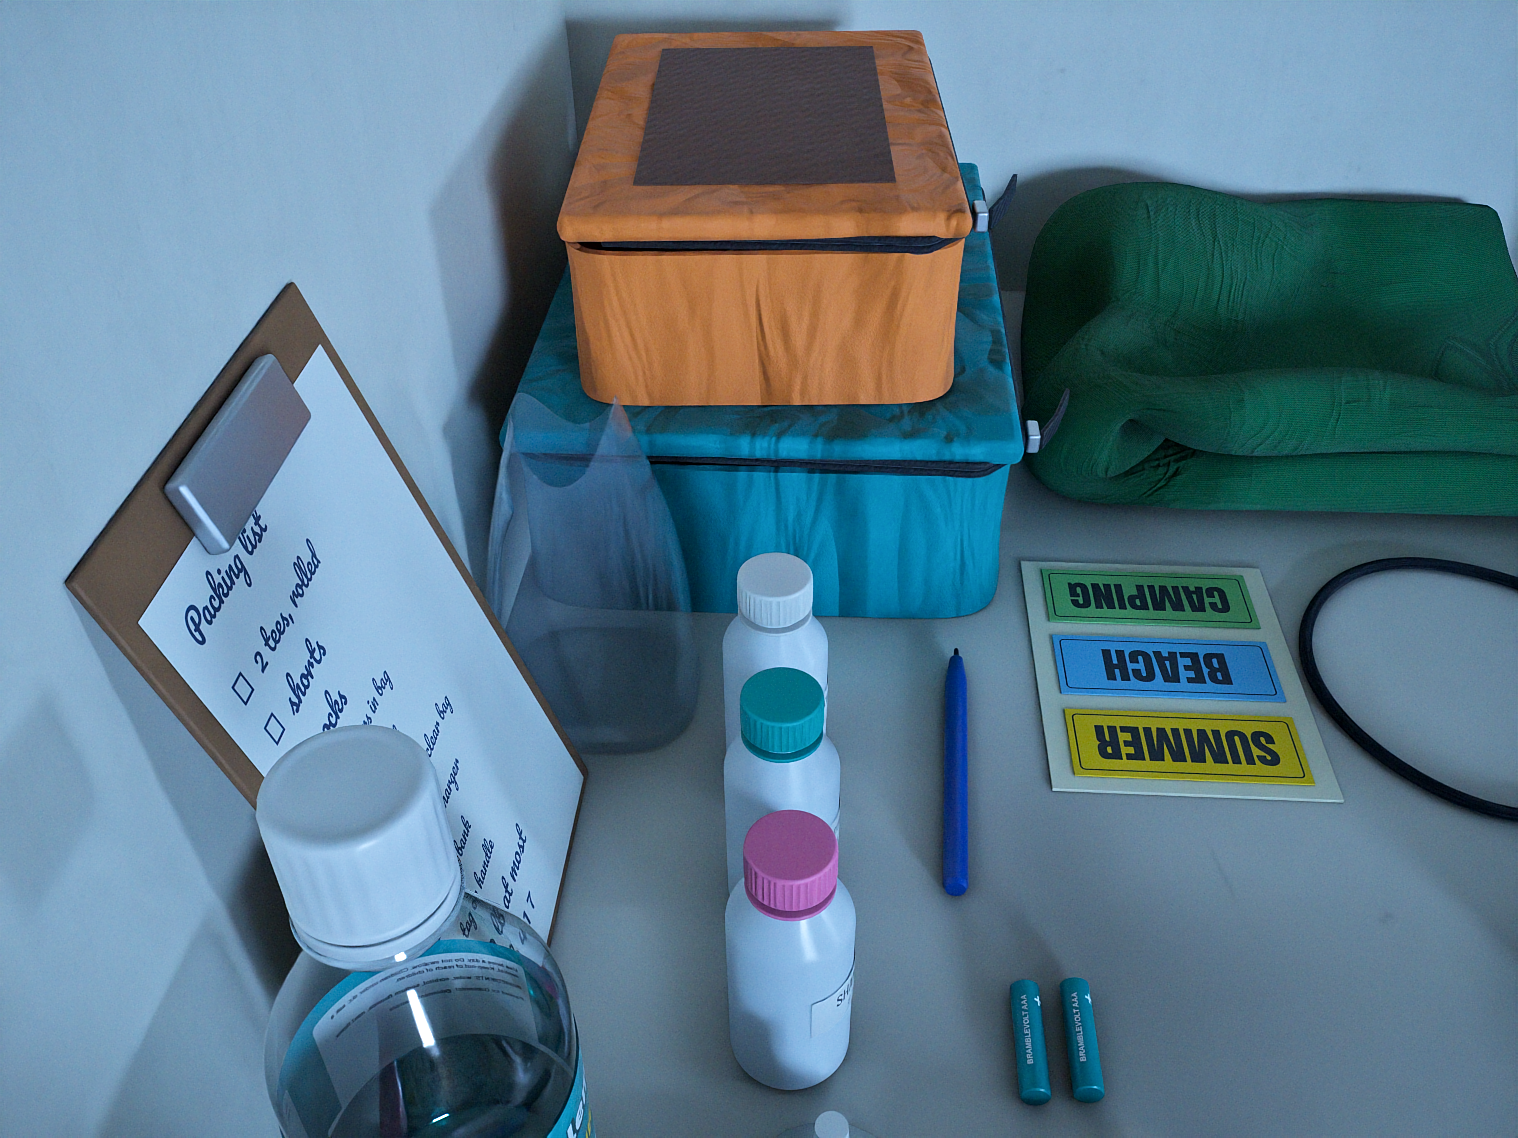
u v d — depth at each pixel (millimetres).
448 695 466
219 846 395
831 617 646
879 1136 441
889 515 608
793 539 621
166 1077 367
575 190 578
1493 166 855
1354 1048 464
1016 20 818
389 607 441
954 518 609
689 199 568
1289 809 548
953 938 501
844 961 419
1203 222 789
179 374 362
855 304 577
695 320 582
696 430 593
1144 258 769
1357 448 669
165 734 361
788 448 589
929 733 585
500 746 495
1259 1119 444
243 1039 416
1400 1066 458
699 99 662
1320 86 831
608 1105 450
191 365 369
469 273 639
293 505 401
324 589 407
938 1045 466
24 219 292
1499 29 803
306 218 444
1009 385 621
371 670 422
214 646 352
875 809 551
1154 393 655
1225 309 765
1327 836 537
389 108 521
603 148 615
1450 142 847
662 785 563
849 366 596
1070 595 653
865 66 697
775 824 408
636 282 571
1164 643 625
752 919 410
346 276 481
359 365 497
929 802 554
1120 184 823
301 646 389
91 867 327
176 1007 372
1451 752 572
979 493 602
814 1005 421
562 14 826
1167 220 784
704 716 594
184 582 346
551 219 813
